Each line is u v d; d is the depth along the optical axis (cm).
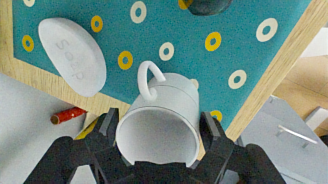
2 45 25.3
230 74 21.2
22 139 63.5
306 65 101.5
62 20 19.9
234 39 19.6
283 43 19.0
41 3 21.9
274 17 18.2
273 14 18.1
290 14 17.8
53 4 21.7
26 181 9.5
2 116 50.6
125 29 21.3
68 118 75.9
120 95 25.1
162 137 21.6
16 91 51.5
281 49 19.2
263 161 11.7
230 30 19.4
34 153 75.0
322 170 55.1
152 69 17.0
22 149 66.0
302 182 49.9
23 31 23.8
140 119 21.6
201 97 23.0
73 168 12.8
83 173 95.2
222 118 23.7
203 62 21.2
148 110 24.2
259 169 11.1
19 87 52.0
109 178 9.4
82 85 22.0
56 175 10.4
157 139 21.2
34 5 22.2
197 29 19.9
